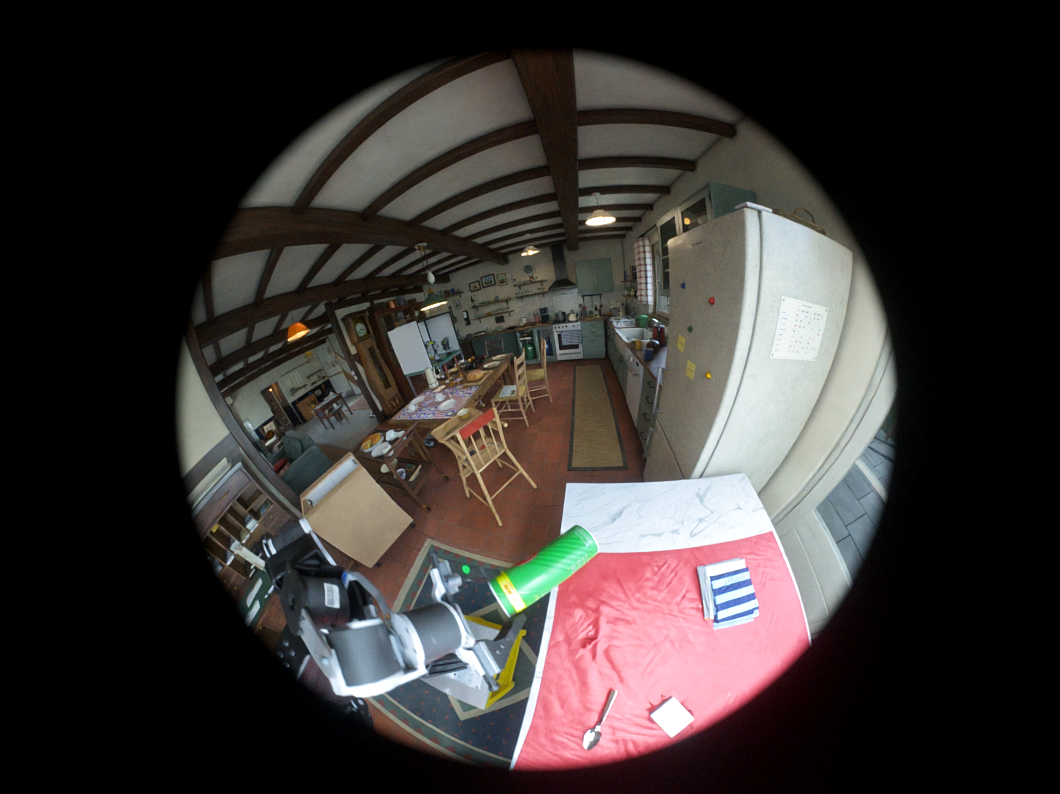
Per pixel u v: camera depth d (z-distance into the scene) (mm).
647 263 2106
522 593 207
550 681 245
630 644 294
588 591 457
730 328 444
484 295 4468
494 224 1982
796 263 220
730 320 436
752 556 351
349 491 996
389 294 3523
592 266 3442
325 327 3740
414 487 1623
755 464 637
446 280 4201
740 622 215
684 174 790
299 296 1265
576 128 427
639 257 2128
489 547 1324
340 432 3587
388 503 1272
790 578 217
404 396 3994
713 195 478
